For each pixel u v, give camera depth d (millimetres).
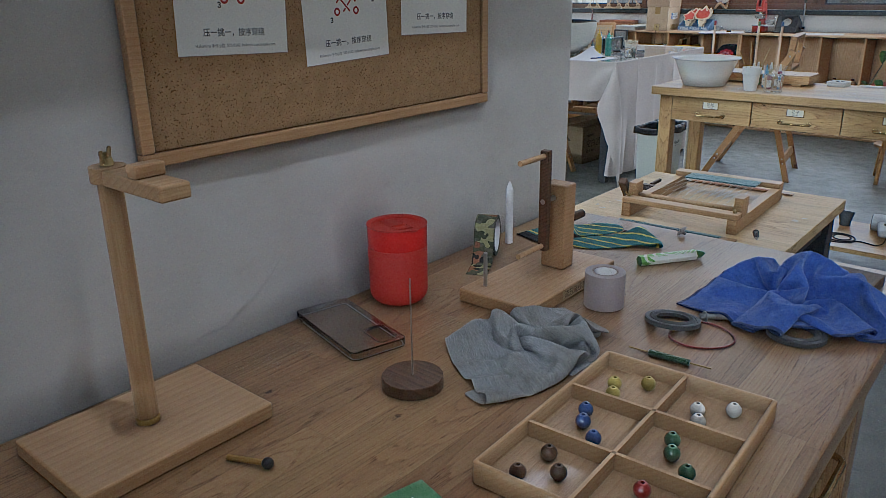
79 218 769
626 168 4798
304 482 683
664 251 1260
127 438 722
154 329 862
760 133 6229
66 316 779
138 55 766
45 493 673
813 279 1034
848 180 4722
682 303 1047
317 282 1045
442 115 1181
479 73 1213
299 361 905
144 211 823
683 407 787
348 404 810
